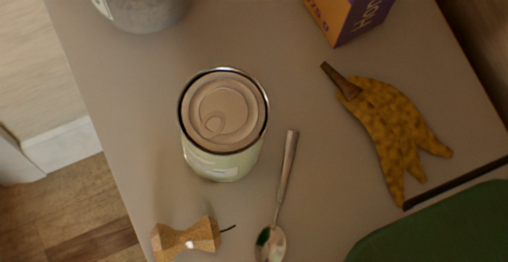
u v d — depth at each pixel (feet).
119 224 4.669
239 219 2.081
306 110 2.183
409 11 2.290
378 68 2.231
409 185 2.131
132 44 2.218
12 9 2.774
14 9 2.780
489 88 2.326
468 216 1.507
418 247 1.484
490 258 1.485
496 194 1.523
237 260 2.048
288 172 2.109
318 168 2.134
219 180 2.082
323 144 2.155
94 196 4.713
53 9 2.239
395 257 1.477
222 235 2.066
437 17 2.288
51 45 3.199
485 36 2.220
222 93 1.820
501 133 2.189
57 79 3.571
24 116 3.837
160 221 2.070
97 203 4.701
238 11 2.264
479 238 1.495
